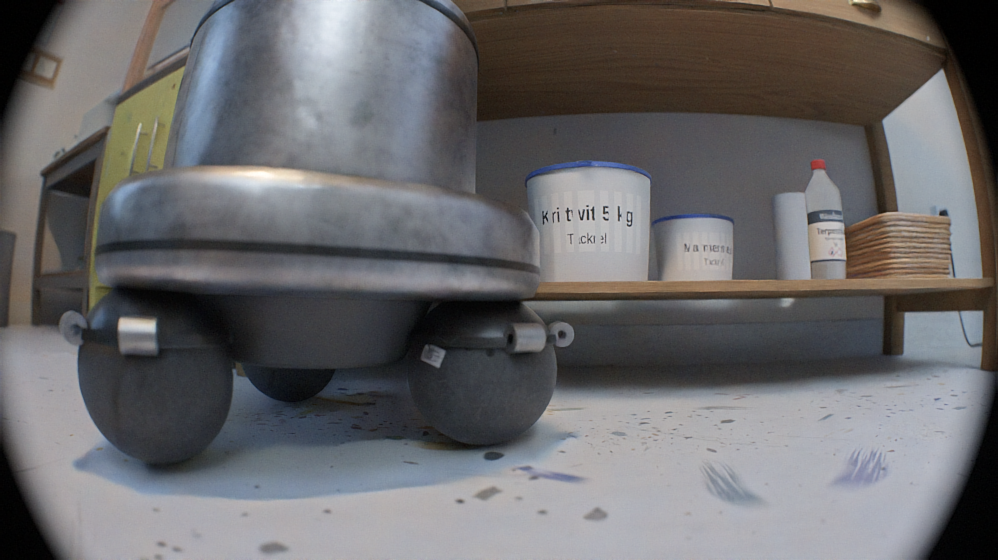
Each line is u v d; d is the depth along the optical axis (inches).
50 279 52.78
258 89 13.54
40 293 57.21
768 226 47.15
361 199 13.82
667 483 14.42
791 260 36.94
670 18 30.16
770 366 42.32
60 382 20.89
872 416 17.86
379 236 14.08
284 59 13.69
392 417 25.34
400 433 21.94
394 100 15.40
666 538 10.32
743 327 46.82
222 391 13.65
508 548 10.48
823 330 43.97
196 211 11.34
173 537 8.32
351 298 16.18
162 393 11.21
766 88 38.66
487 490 14.69
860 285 23.94
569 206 30.31
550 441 20.90
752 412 23.53
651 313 50.31
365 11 14.73
